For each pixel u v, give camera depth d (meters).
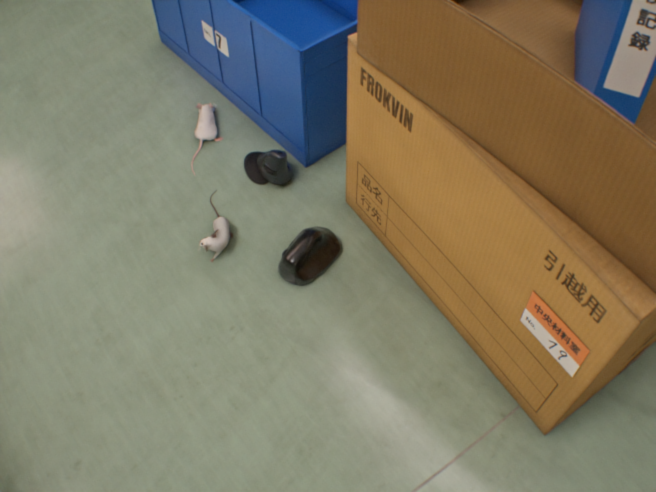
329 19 1.418
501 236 0.749
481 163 0.714
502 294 0.813
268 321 1.000
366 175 0.999
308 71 0.993
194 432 0.900
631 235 0.591
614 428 0.890
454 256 0.879
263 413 0.916
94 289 1.034
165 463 0.873
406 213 0.942
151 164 1.185
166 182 1.160
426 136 0.787
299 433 0.899
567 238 0.645
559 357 0.757
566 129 0.589
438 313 1.005
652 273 0.593
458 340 0.979
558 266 0.677
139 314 1.008
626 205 0.576
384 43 0.746
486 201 0.741
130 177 1.168
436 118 0.749
